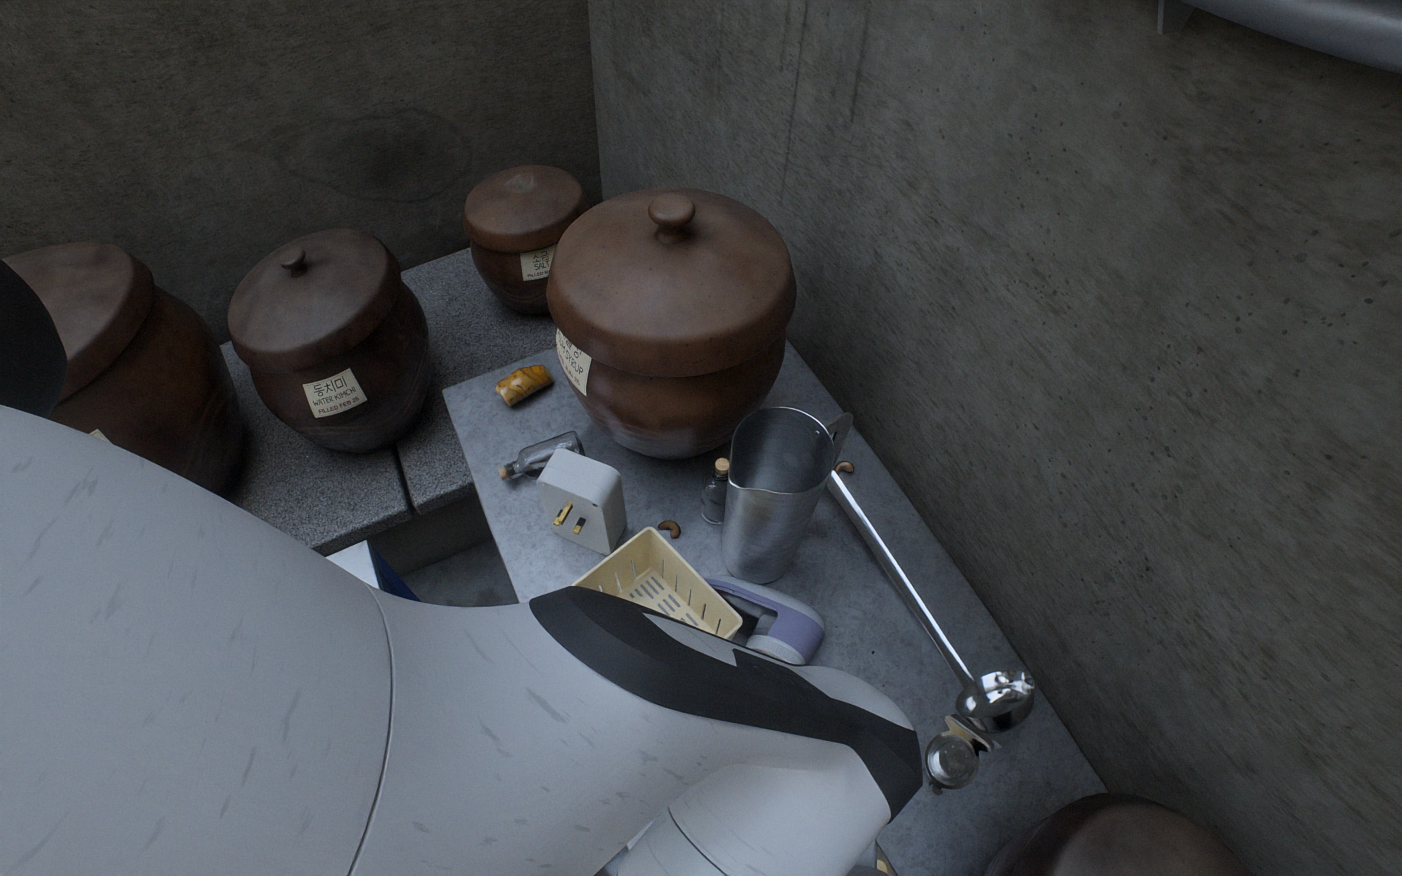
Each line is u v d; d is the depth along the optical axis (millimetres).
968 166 546
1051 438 579
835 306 856
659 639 188
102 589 80
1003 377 614
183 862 78
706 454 799
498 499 759
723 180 1003
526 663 160
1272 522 385
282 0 932
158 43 892
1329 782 407
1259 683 429
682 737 175
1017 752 595
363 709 111
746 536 616
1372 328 302
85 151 950
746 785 282
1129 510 512
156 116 964
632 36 1081
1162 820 392
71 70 869
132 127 958
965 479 731
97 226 1042
